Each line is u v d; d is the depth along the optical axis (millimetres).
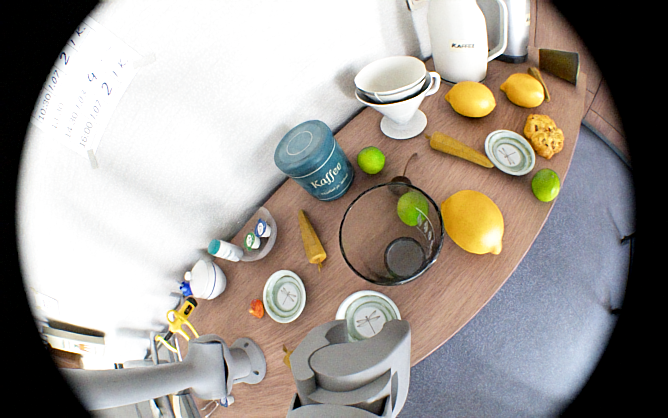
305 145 287
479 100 236
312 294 316
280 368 282
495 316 686
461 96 255
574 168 595
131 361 358
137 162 245
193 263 476
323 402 74
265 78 293
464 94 249
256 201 474
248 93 297
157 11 109
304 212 383
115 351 457
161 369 141
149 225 330
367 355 103
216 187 386
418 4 273
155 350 415
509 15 155
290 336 302
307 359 105
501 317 665
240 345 318
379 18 288
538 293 586
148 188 287
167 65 182
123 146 210
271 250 398
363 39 317
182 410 368
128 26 95
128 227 295
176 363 175
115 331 406
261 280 380
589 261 413
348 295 288
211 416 287
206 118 284
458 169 274
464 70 274
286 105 353
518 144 217
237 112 310
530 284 633
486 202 181
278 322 324
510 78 210
